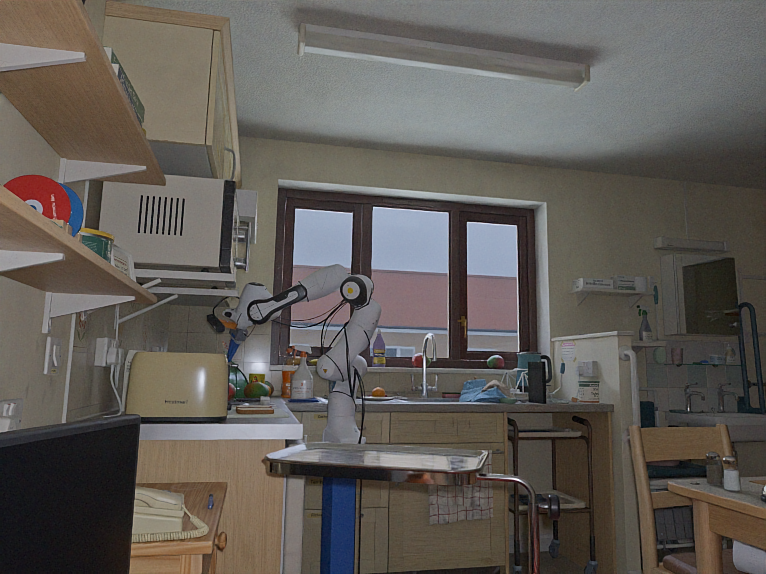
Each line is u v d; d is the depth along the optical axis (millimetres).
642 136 3214
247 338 3150
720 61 2427
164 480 1480
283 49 2404
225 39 1772
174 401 1541
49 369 1317
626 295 3650
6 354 1105
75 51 884
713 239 3923
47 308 1291
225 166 2340
